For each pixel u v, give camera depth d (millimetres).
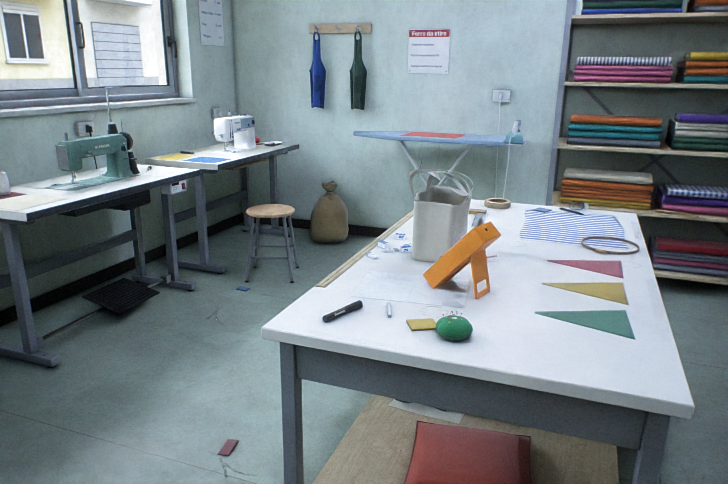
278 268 4040
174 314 3275
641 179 3597
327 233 4537
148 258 4123
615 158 4021
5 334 3012
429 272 1601
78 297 3500
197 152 4115
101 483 1947
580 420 1187
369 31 4370
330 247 4524
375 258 1862
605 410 1163
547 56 4000
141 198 3372
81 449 2118
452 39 4192
